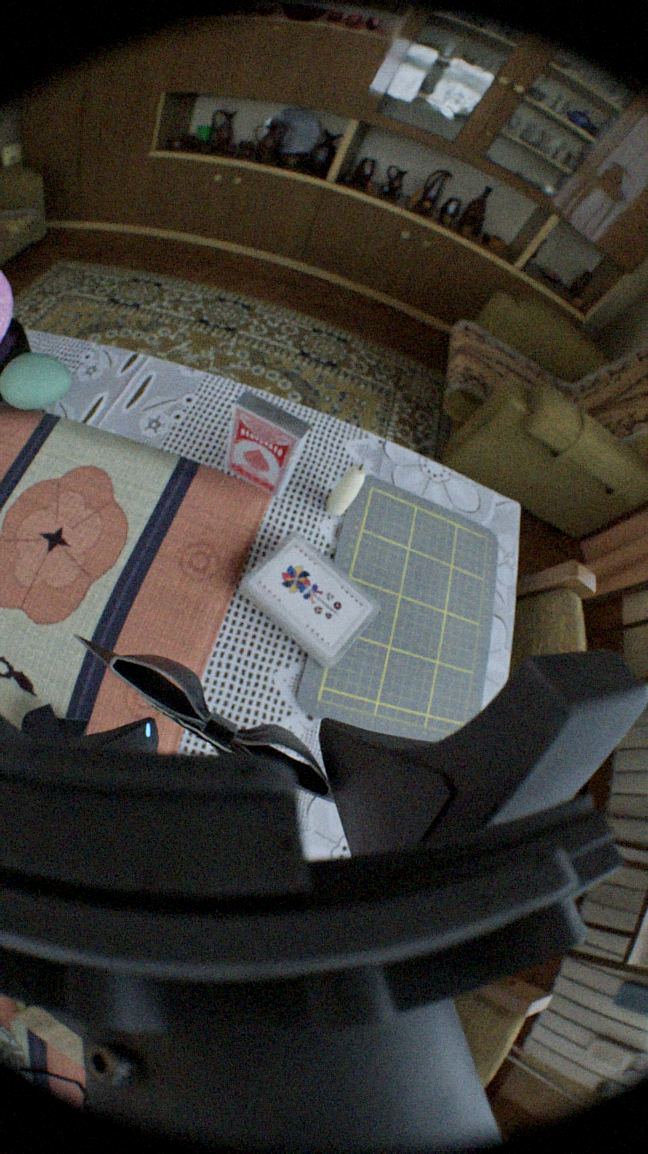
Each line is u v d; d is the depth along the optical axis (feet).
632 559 4.263
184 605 1.026
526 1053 2.080
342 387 4.742
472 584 1.329
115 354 1.198
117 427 1.124
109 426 1.112
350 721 1.063
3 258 3.469
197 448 1.188
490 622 1.305
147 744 0.387
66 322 3.852
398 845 0.258
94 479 1.043
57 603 0.914
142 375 1.205
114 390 1.155
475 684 1.215
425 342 5.692
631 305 5.387
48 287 3.934
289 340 4.766
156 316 4.281
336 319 5.234
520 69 1.489
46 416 1.044
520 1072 1.963
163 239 4.923
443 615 1.255
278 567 1.075
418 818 0.233
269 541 1.167
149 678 0.450
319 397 4.572
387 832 0.278
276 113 3.271
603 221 3.194
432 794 0.219
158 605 1.004
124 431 1.124
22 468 0.974
